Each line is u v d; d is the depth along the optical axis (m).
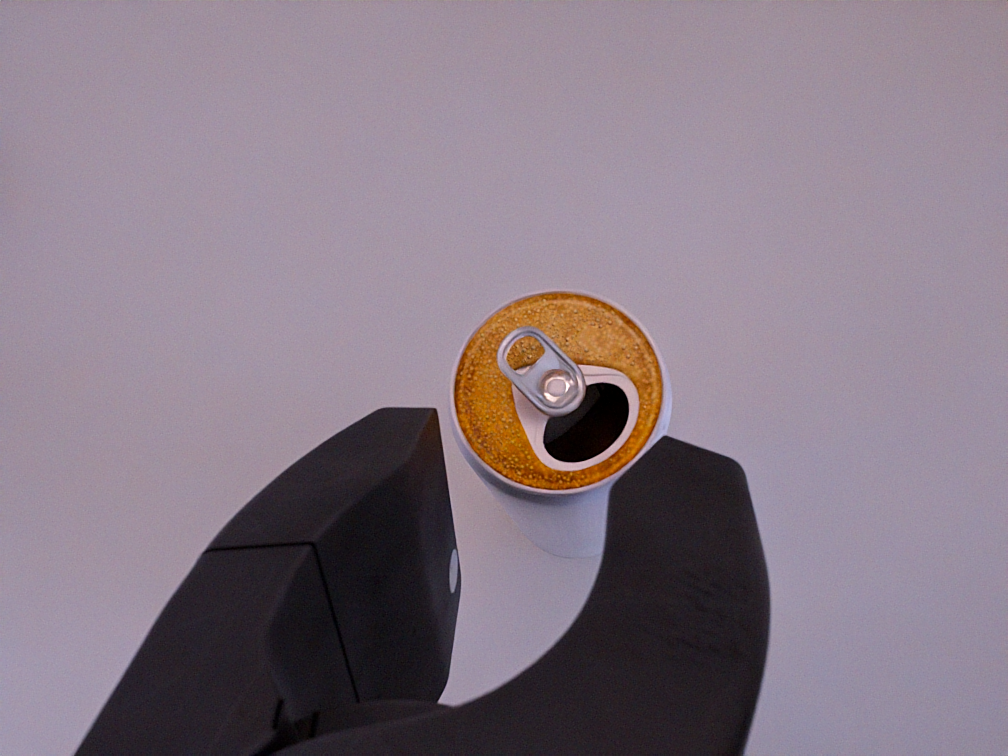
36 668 0.315
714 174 0.358
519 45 0.398
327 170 0.385
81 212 0.395
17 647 0.319
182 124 0.408
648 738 0.082
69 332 0.371
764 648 0.094
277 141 0.396
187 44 0.427
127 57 0.429
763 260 0.339
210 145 0.400
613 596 0.100
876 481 0.301
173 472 0.338
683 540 0.111
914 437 0.305
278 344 0.354
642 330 0.179
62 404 0.357
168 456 0.341
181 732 0.086
